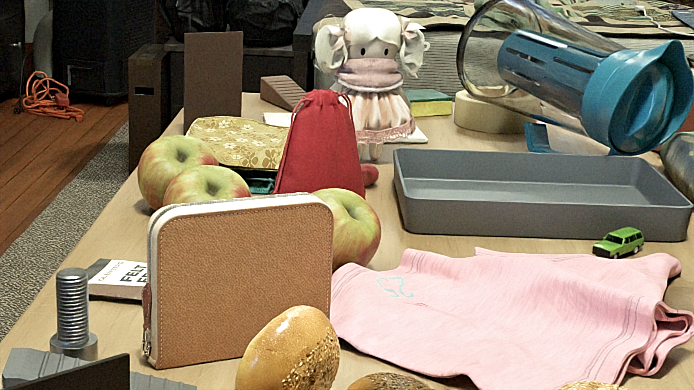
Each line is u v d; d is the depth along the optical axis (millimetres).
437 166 1192
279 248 755
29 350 690
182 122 1410
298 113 974
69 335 722
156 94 3712
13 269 2972
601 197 1157
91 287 854
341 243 876
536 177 1197
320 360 653
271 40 3680
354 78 1225
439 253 985
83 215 3428
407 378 608
